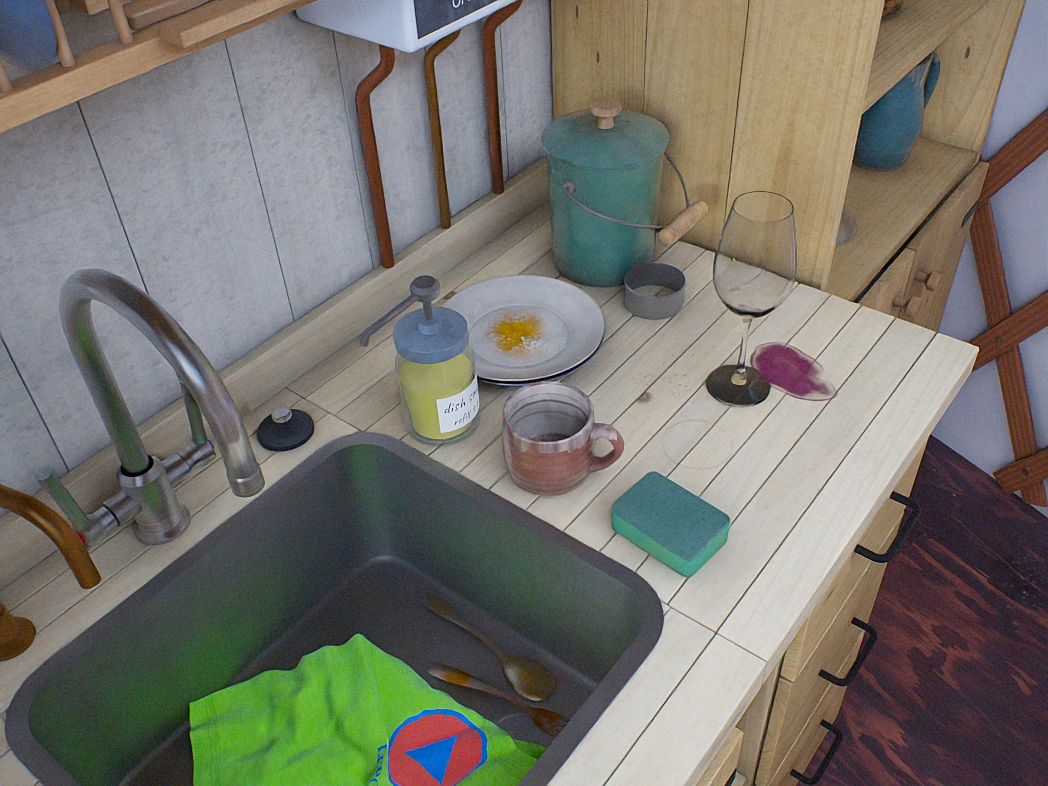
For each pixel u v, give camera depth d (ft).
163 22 2.062
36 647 2.813
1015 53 5.728
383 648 3.437
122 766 3.079
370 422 3.471
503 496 3.182
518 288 3.917
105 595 2.943
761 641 2.736
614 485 3.199
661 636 2.761
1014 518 6.836
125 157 2.808
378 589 3.629
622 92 4.097
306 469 3.299
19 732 2.605
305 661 3.347
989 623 6.203
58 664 2.759
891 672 5.969
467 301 3.860
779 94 3.654
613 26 3.944
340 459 3.386
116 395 2.763
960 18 4.446
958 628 6.185
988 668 5.964
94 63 1.918
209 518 3.159
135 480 2.934
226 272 3.272
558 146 3.727
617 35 3.956
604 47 4.028
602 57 4.062
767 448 3.299
